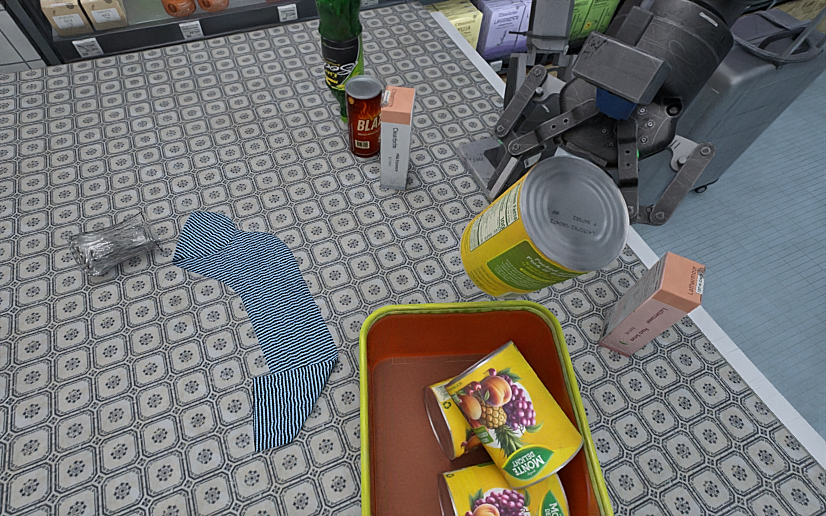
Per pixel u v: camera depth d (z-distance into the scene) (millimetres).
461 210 673
